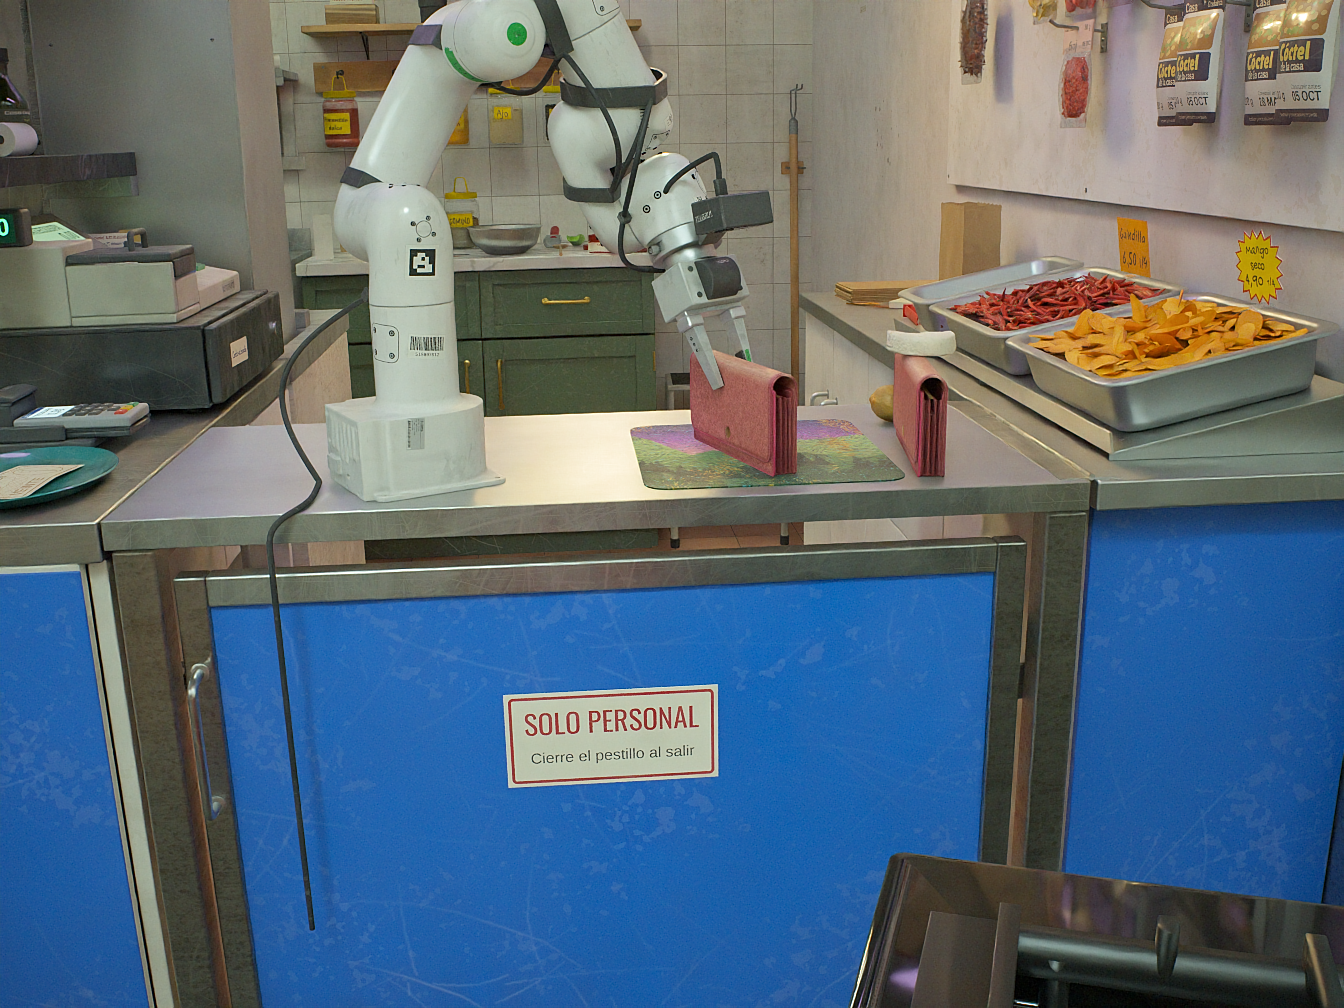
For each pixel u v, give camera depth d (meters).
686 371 4.352
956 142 2.621
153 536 1.173
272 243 2.175
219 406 1.672
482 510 1.194
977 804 1.357
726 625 1.279
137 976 1.286
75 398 1.600
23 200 2.310
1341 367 1.377
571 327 3.783
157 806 1.254
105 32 1.915
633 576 1.250
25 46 1.966
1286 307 1.480
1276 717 1.374
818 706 1.311
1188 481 1.247
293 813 1.292
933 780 1.345
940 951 0.508
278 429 1.529
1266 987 0.490
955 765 1.342
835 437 1.429
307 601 1.228
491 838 1.318
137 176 1.974
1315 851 1.425
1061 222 2.144
